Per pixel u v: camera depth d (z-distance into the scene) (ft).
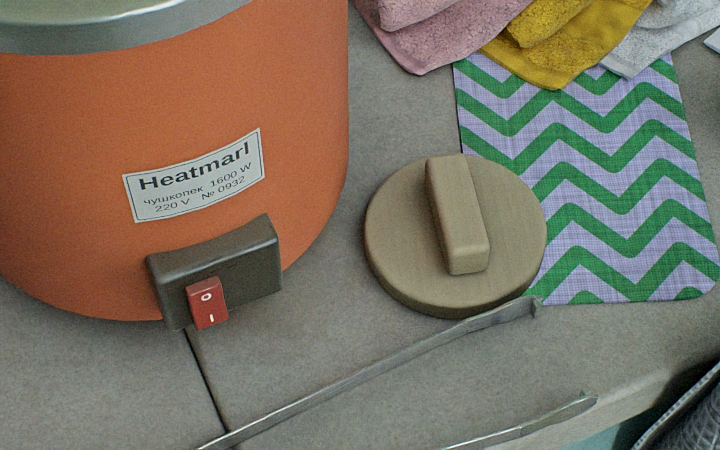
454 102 2.326
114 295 1.906
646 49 2.347
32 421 1.966
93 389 1.997
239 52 1.535
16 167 1.643
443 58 2.334
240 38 1.517
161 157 1.625
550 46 2.360
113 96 1.502
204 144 1.638
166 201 1.707
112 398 1.989
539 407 1.989
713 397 2.083
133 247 1.790
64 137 1.563
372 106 2.319
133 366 2.021
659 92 2.338
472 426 1.970
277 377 2.013
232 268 1.839
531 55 2.361
